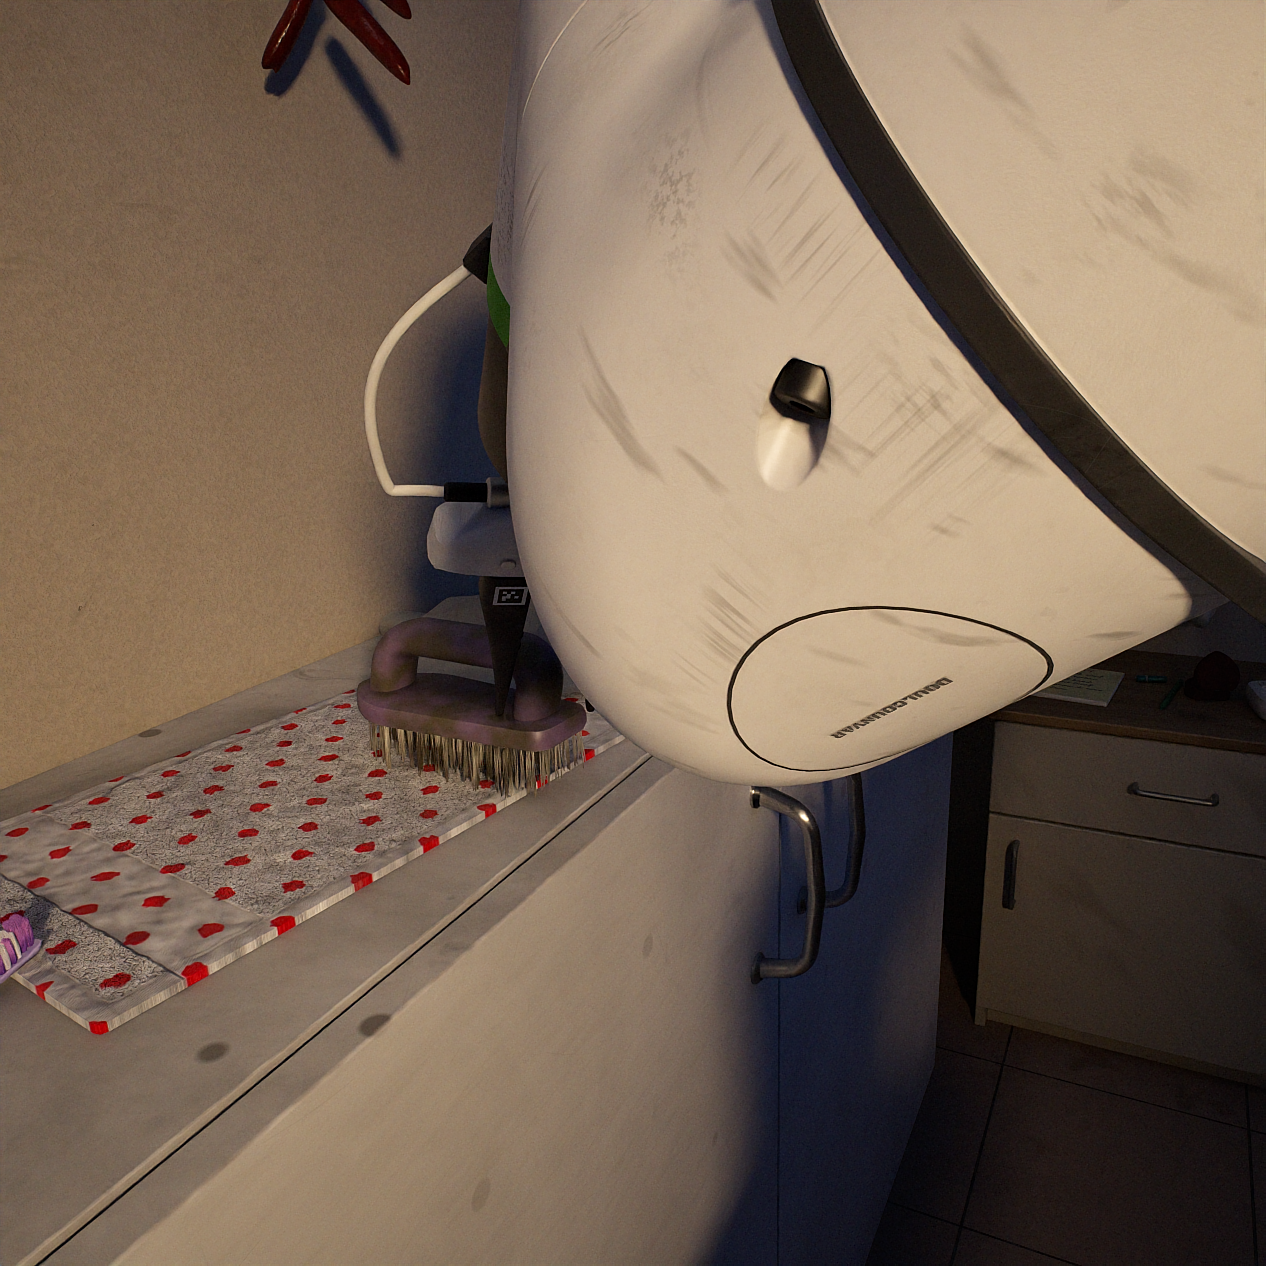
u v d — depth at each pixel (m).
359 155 0.754
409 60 0.791
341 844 0.468
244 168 0.665
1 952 0.369
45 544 0.572
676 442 0.123
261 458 0.702
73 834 0.487
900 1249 1.273
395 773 0.542
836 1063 0.940
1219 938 1.445
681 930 0.581
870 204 0.101
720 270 0.115
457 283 0.314
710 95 0.121
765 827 0.694
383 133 0.774
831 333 0.108
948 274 0.099
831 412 0.111
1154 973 1.500
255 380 0.691
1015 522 0.111
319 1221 0.333
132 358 0.608
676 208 0.121
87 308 0.580
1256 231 0.087
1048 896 1.543
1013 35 0.091
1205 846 1.422
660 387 0.123
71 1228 0.275
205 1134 0.307
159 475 0.632
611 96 0.148
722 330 0.116
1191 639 1.695
